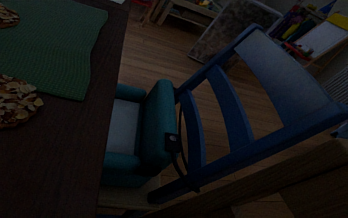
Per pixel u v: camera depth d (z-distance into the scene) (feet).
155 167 1.374
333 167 0.597
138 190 1.718
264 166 4.715
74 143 0.791
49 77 0.993
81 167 0.730
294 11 12.444
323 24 9.645
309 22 10.250
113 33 1.634
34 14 1.396
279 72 1.336
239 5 6.333
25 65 0.995
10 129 0.732
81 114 0.909
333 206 0.580
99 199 1.544
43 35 1.245
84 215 0.615
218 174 1.275
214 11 9.376
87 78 1.091
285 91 1.217
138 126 1.891
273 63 1.416
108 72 1.218
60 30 1.361
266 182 0.727
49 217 0.577
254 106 6.807
